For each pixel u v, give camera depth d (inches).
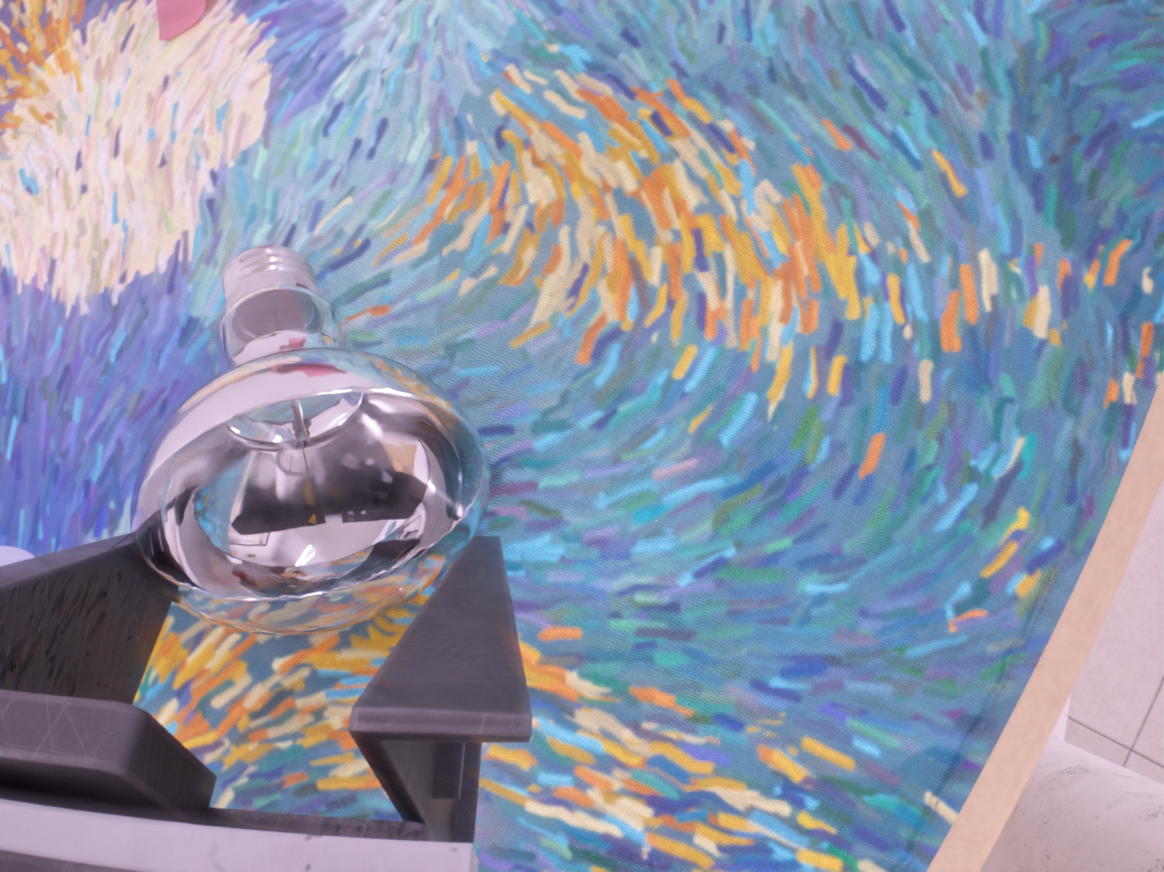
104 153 9.26
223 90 9.11
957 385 7.19
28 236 9.24
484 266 8.10
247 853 2.46
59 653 4.79
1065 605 6.69
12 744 2.47
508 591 4.73
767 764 6.86
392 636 7.58
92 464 8.47
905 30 7.89
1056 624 6.68
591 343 7.80
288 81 8.94
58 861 2.35
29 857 2.35
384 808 7.30
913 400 7.23
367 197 8.46
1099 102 7.44
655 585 7.29
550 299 7.93
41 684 4.58
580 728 7.17
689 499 7.39
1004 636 6.73
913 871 6.49
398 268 8.25
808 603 7.06
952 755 6.62
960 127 7.62
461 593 4.63
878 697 6.82
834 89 7.87
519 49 8.52
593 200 8.04
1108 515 6.80
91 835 2.45
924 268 7.42
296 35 9.06
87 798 2.77
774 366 7.48
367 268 8.31
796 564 7.13
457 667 3.36
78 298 8.91
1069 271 7.20
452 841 4.69
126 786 2.59
